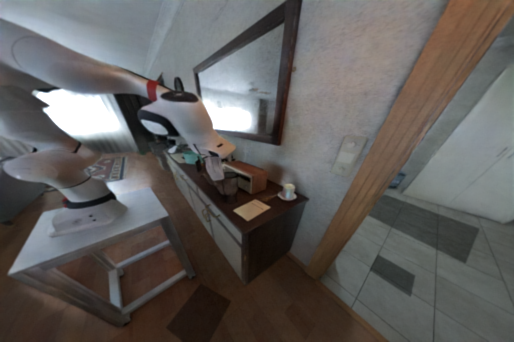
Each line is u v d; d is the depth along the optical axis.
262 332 0.735
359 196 0.584
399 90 0.416
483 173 1.642
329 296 0.900
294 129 0.734
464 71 0.352
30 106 0.380
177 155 1.528
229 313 0.802
